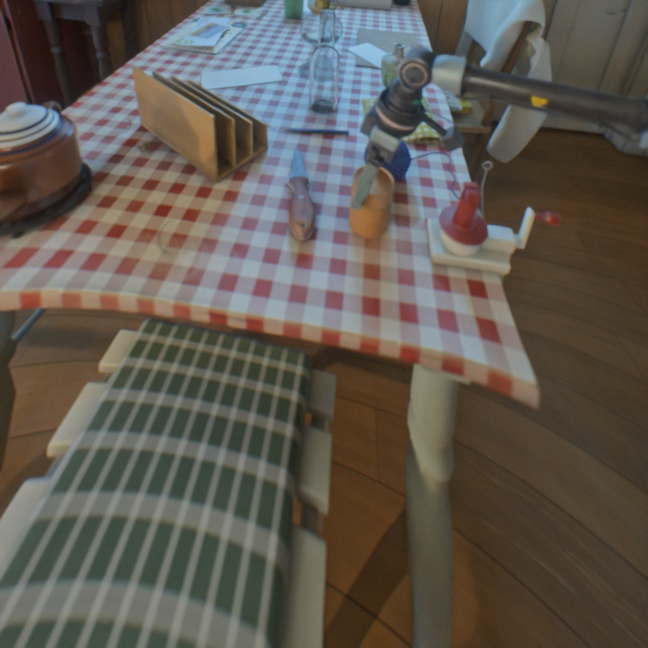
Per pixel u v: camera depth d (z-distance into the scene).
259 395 0.656
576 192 1.770
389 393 1.074
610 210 1.691
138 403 0.657
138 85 0.817
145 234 0.613
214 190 0.703
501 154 1.297
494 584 0.939
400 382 1.094
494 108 1.403
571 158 1.985
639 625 0.969
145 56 1.169
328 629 0.891
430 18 1.928
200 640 0.552
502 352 0.494
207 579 0.566
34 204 0.609
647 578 1.001
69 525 0.601
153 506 0.596
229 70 1.107
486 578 0.940
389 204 0.615
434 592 0.711
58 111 0.728
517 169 1.891
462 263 0.582
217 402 0.651
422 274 0.574
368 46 1.298
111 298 0.532
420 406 0.635
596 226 1.608
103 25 1.810
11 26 1.774
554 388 1.141
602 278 1.416
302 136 0.854
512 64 1.332
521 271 1.401
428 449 0.654
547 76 1.222
